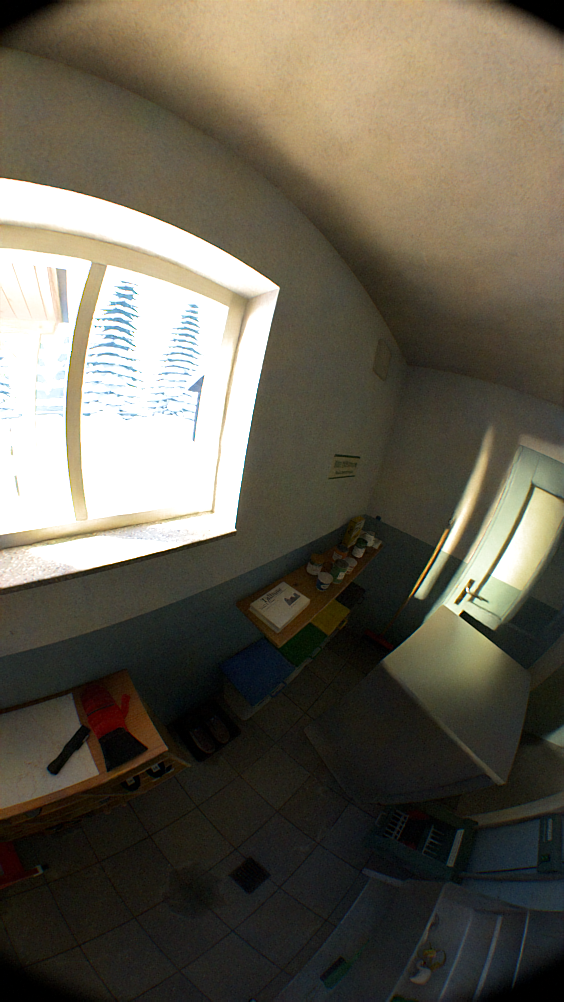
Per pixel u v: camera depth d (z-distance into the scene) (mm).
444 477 1215
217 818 364
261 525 726
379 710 546
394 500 1480
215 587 672
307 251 384
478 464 1048
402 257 377
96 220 121
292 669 945
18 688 205
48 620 282
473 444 1052
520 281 220
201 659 781
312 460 800
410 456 1359
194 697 884
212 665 873
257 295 449
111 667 441
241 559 718
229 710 997
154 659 570
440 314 578
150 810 307
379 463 1461
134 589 445
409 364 1222
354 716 637
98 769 180
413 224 242
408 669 544
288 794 540
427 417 1233
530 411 753
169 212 164
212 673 909
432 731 359
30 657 244
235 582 744
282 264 367
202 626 699
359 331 699
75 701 307
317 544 1159
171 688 700
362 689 633
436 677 502
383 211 235
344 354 690
